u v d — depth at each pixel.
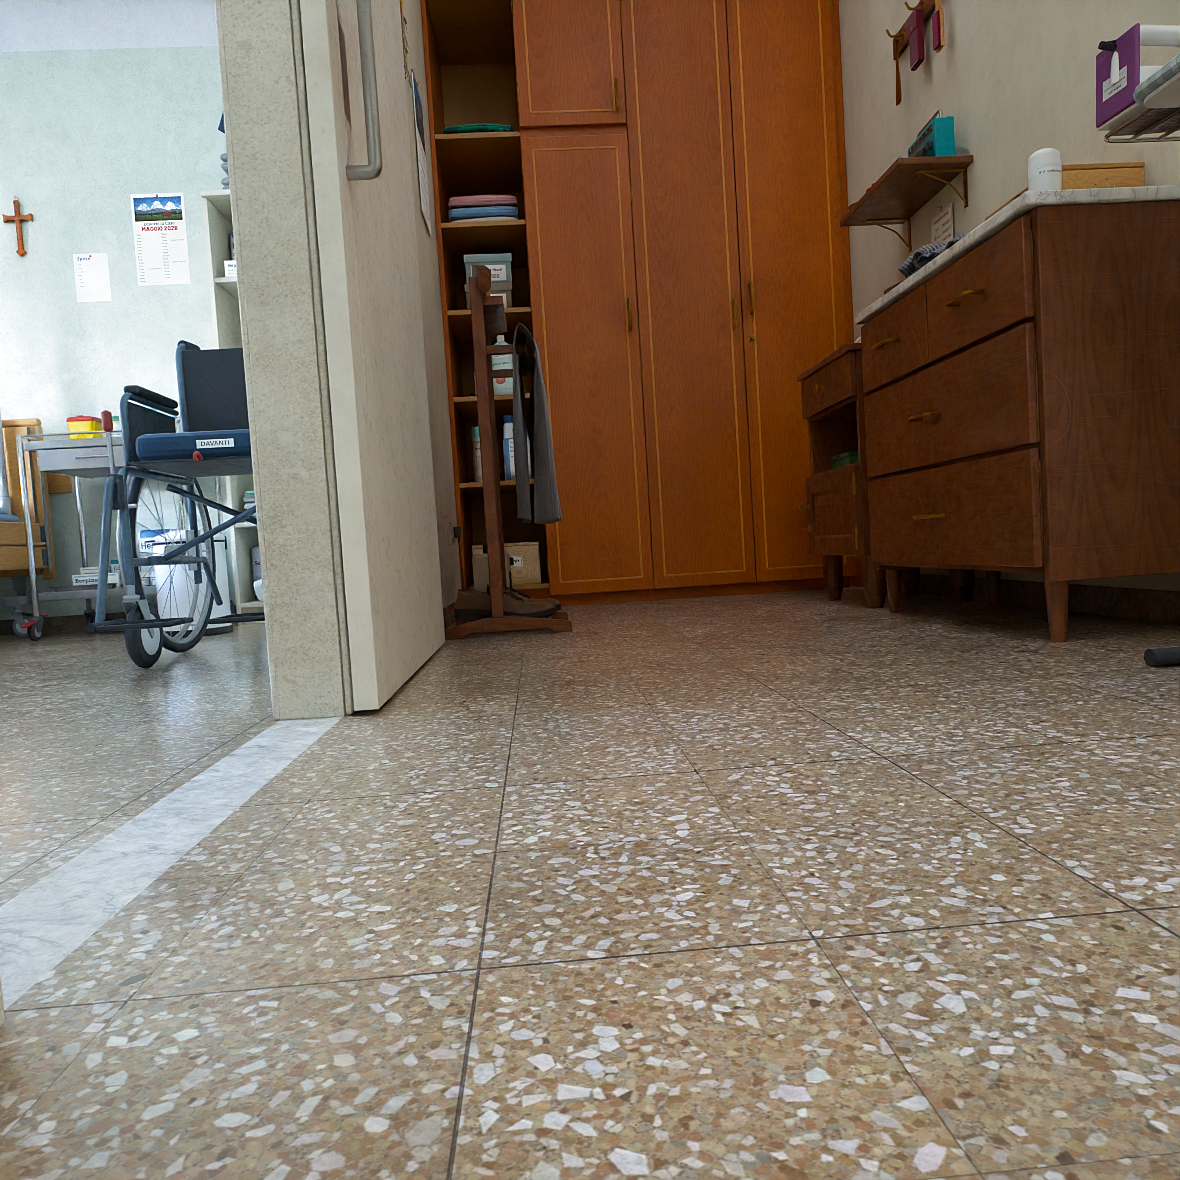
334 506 1.380
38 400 3.969
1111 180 1.842
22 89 3.901
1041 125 2.238
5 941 0.603
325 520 1.375
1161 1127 0.351
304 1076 0.423
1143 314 1.660
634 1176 0.342
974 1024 0.431
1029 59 2.271
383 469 1.559
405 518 1.782
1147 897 0.561
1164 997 0.445
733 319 3.547
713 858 0.676
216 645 2.798
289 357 1.360
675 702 1.331
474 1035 0.449
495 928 0.575
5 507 3.782
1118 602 2.048
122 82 3.925
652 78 3.481
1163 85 1.289
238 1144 0.376
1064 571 1.675
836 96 3.547
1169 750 0.898
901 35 2.940
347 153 1.414
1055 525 1.669
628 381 3.530
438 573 2.297
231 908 0.636
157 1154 0.373
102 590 2.055
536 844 0.733
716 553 3.589
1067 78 2.122
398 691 1.610
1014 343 1.708
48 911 0.652
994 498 1.820
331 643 1.385
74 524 4.005
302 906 0.632
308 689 1.386
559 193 3.478
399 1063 0.429
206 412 2.622
